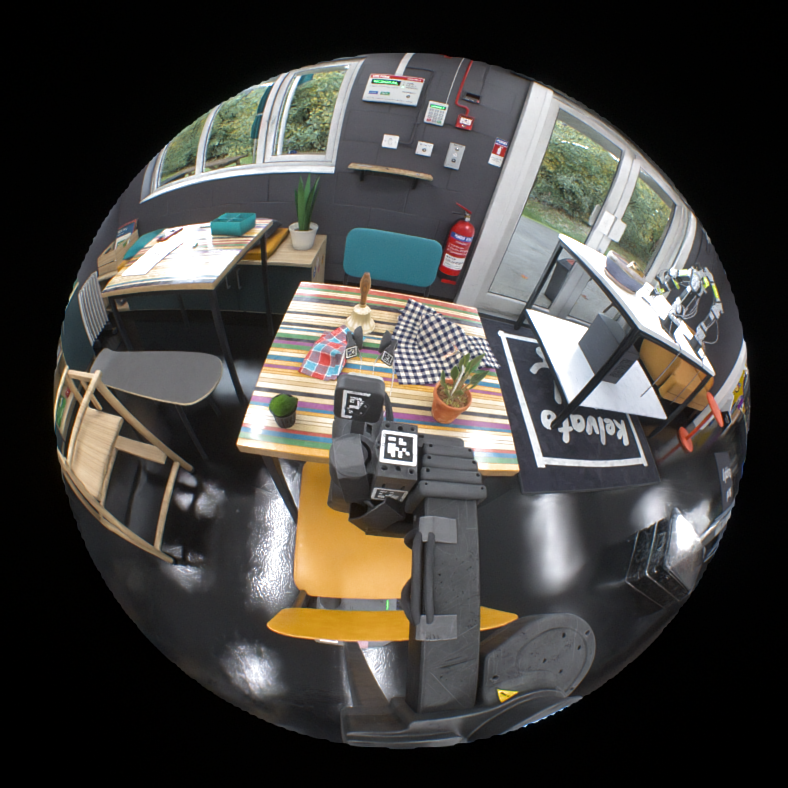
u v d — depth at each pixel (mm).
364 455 258
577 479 1495
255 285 1566
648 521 1390
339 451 254
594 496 1451
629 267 1211
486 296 2234
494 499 1346
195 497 1042
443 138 1217
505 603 1033
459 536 213
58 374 769
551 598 1059
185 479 1073
